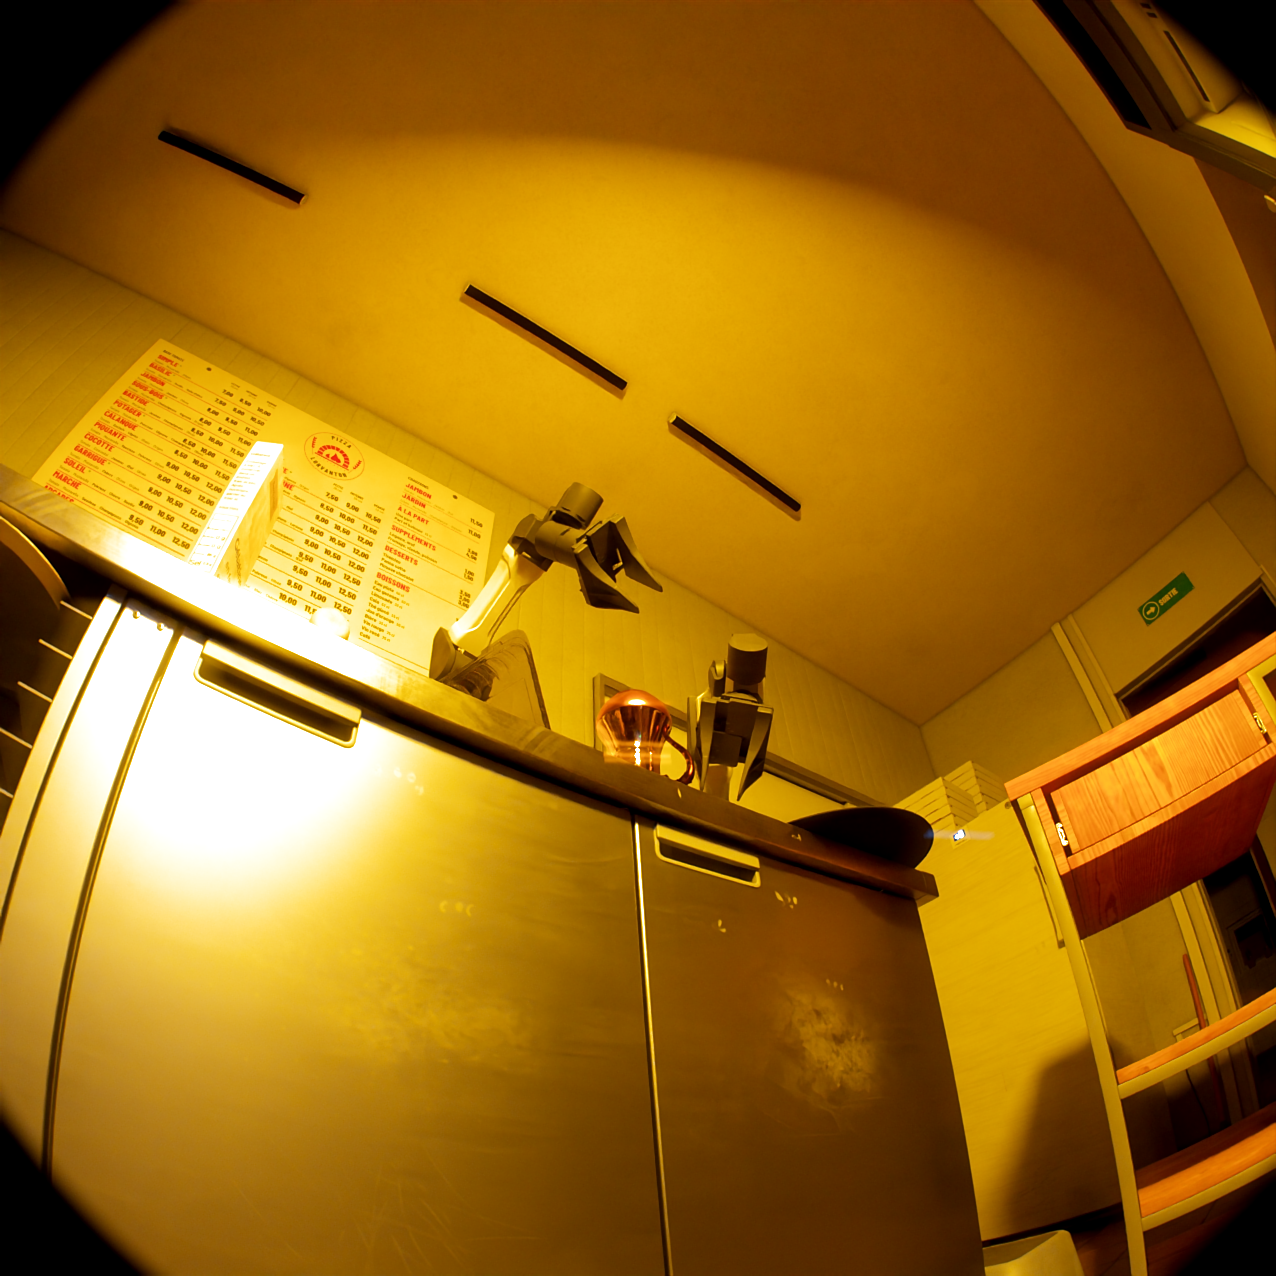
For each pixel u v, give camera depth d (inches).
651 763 41.86
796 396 89.41
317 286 71.80
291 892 18.73
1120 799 36.70
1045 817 39.40
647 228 72.11
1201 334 77.44
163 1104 12.17
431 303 76.03
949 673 132.30
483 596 46.58
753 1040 26.93
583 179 67.13
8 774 15.95
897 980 35.62
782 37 55.23
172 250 63.38
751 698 41.27
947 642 125.85
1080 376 86.85
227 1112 13.32
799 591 114.37
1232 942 254.46
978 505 103.66
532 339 81.14
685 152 65.54
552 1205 17.40
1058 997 71.92
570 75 57.78
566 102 60.13
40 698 16.07
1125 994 76.69
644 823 30.63
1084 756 39.77
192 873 16.77
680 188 68.73
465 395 85.63
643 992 25.40
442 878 22.71
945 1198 27.14
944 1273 23.59
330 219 65.97
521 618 82.90
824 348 84.46
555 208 69.37
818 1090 27.25
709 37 55.29
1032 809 40.23
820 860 36.04
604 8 52.07
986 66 55.70
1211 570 99.49
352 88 54.71
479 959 21.75
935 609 119.48
